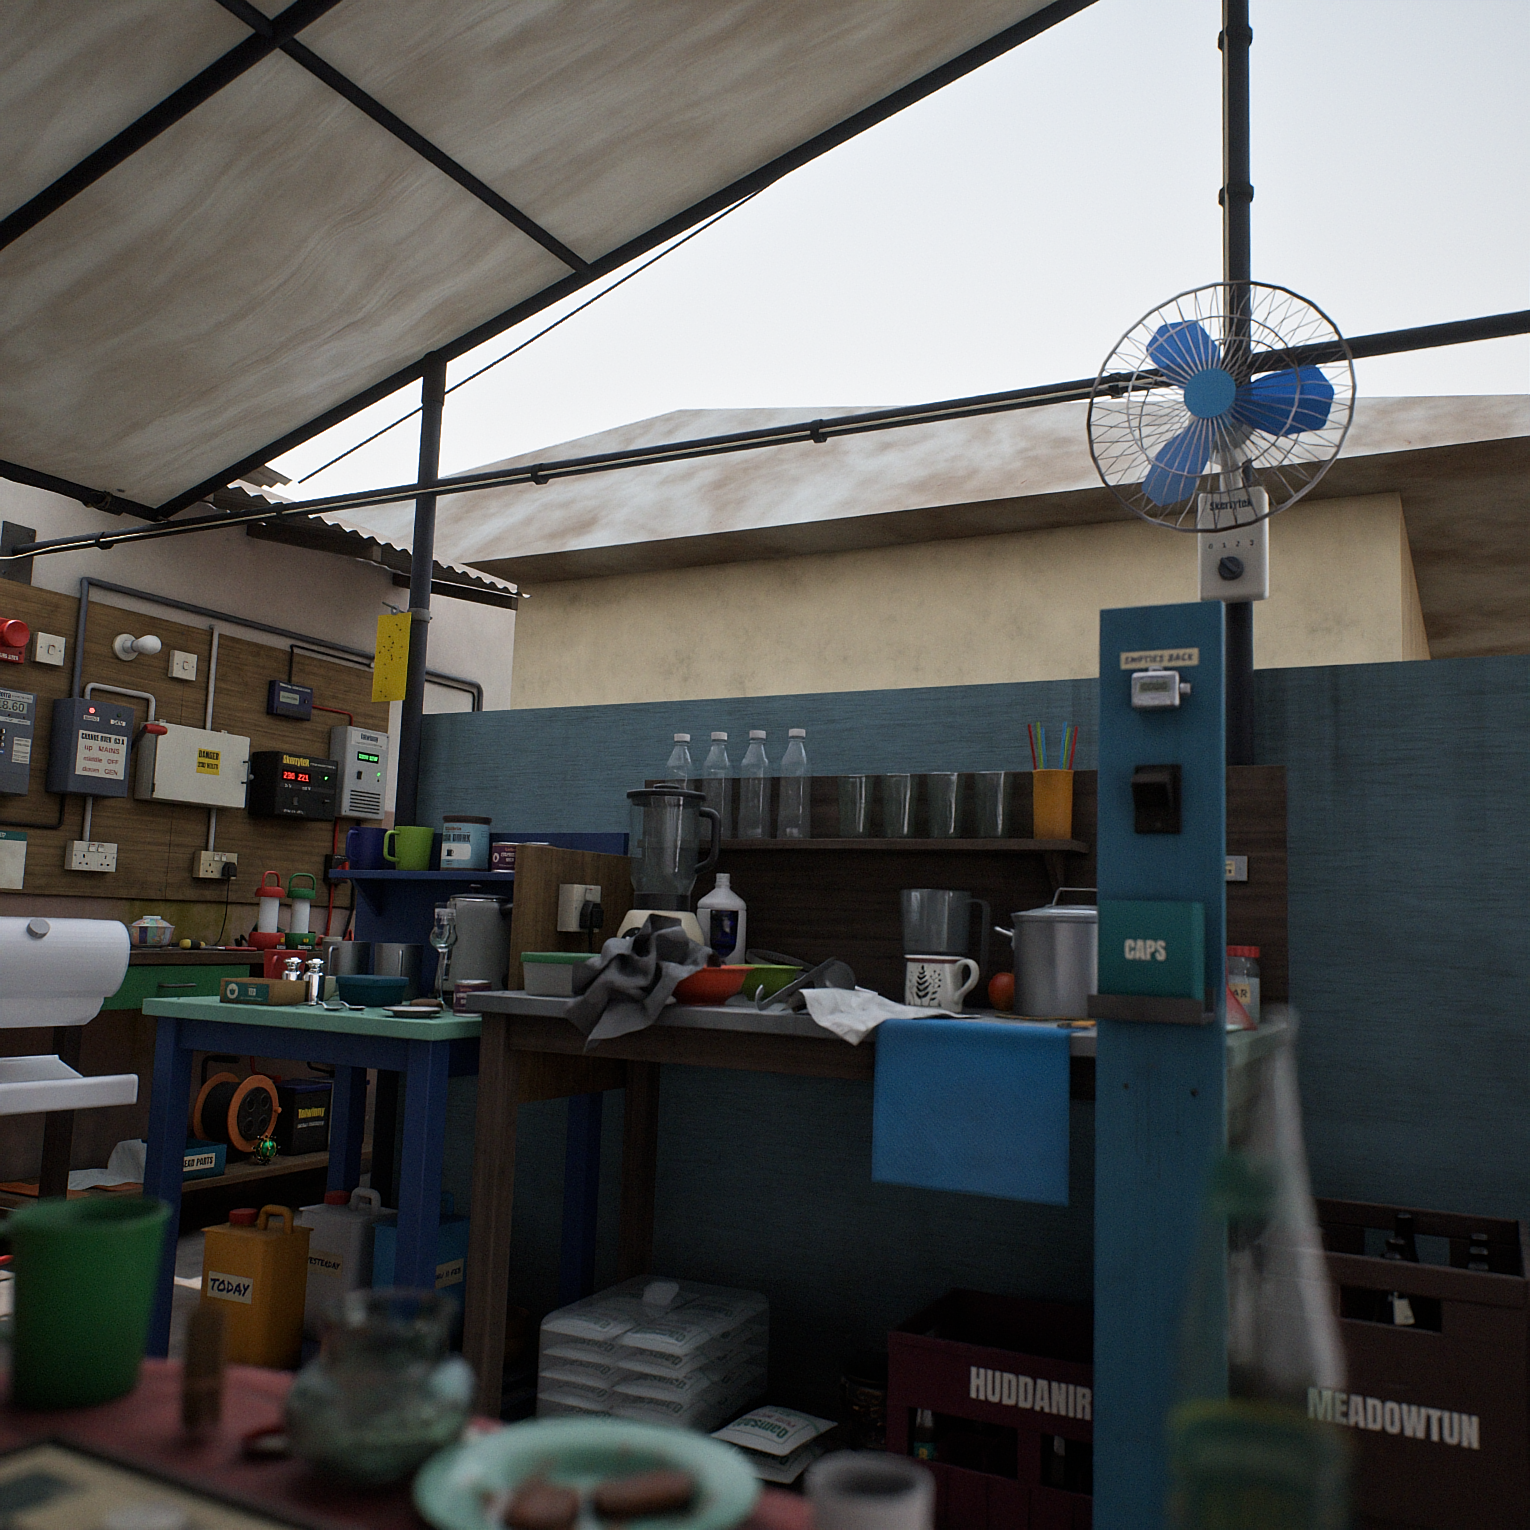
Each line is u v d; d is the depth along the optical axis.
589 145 2.704
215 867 4.518
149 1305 0.754
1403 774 2.225
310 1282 2.753
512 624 6.016
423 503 3.224
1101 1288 1.733
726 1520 0.571
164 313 2.811
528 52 2.445
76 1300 0.717
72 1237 0.717
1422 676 2.229
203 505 4.568
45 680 4.035
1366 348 2.278
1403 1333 1.596
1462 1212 2.112
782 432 2.787
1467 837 2.171
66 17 2.174
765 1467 2.052
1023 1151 1.823
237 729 4.654
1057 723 2.505
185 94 2.359
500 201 2.794
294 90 2.426
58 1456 0.626
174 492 3.626
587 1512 0.605
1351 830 2.251
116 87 2.331
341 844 5.066
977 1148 1.852
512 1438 0.655
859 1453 2.186
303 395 3.270
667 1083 2.797
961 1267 2.467
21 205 2.544
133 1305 0.738
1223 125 2.440
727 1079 2.734
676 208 2.974
